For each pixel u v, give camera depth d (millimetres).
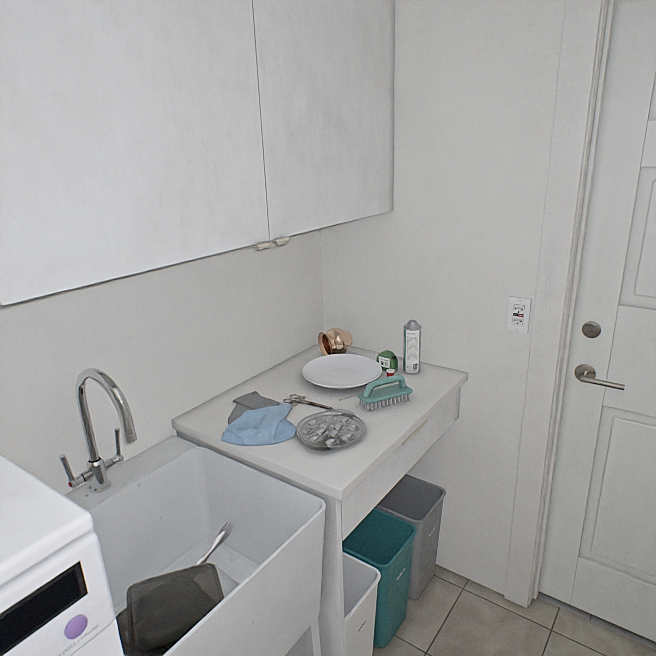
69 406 1322
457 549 2114
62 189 893
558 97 1425
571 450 1796
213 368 1708
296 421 1560
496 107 1539
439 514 2027
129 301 1411
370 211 1709
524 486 1834
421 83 1648
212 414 1618
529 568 1921
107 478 1369
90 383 1359
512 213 1601
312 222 1470
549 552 1962
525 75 1470
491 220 1645
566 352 1674
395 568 1750
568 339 1658
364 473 1326
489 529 1994
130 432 1180
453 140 1641
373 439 1452
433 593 2062
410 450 1607
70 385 1315
